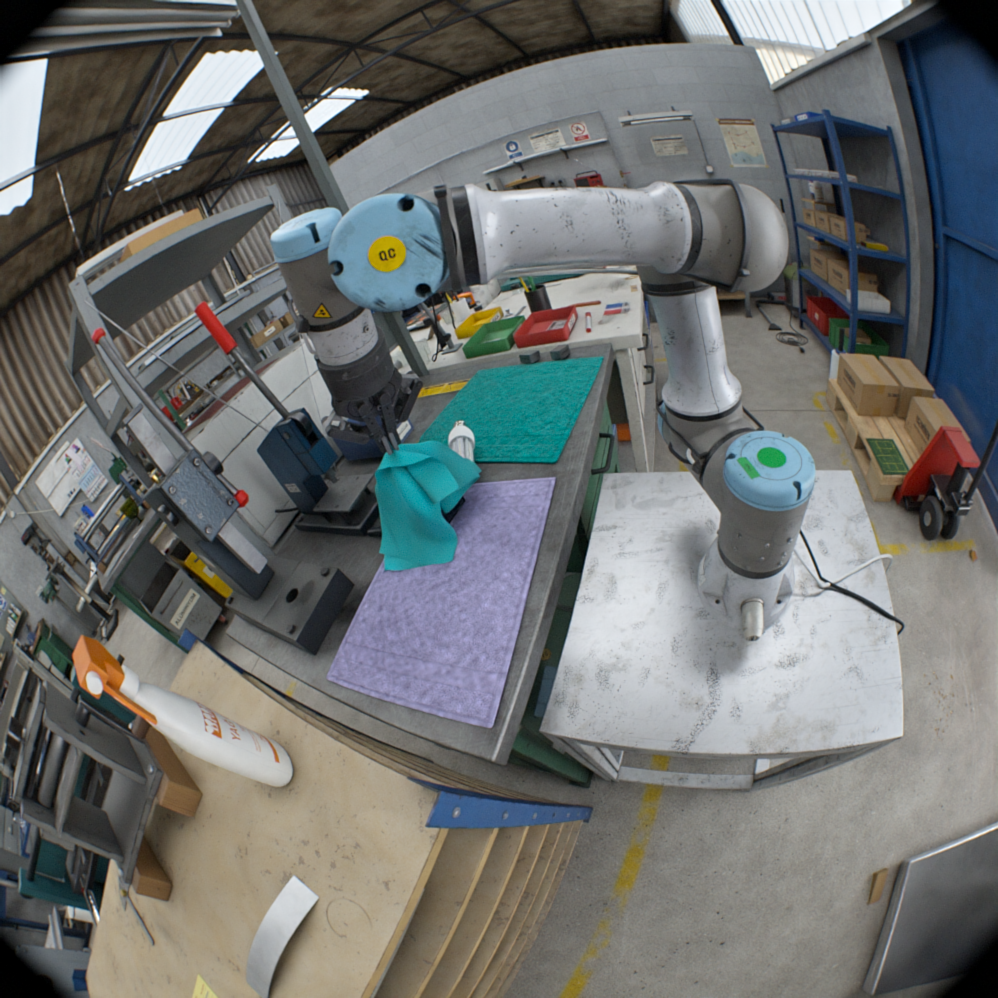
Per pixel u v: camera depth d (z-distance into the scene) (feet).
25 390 5.792
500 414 2.553
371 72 8.989
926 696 1.717
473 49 9.303
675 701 1.152
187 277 2.368
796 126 2.848
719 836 2.068
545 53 10.542
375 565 1.917
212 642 6.235
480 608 1.495
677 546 1.614
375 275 0.505
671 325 0.996
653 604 1.464
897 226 2.560
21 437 5.946
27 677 2.701
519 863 1.458
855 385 4.032
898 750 1.589
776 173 5.850
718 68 3.861
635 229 0.546
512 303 4.772
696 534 1.617
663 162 7.164
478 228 0.516
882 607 0.967
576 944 1.642
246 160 11.971
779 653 1.097
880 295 3.862
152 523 4.912
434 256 0.499
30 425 6.402
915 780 1.195
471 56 10.198
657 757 2.897
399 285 0.522
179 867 0.627
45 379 6.809
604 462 2.952
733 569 1.151
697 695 1.134
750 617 1.097
